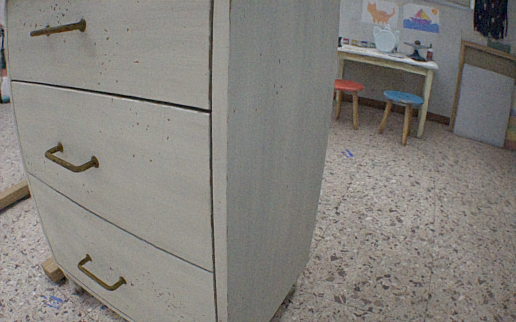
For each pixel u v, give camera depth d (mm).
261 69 335
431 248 1006
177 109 324
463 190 1378
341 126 2118
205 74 293
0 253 856
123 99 358
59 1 360
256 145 368
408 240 1056
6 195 1080
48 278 810
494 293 760
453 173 1545
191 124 322
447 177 1501
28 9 407
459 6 1906
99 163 428
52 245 678
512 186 1410
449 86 2213
